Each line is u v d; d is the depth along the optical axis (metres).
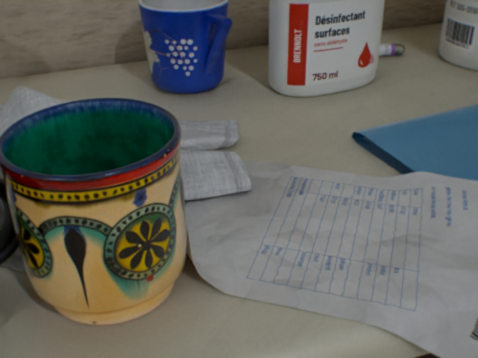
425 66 0.619
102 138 0.328
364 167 0.437
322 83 0.546
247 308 0.311
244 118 0.514
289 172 0.431
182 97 0.557
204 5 0.580
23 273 0.338
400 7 0.731
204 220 0.380
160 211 0.277
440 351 0.308
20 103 0.406
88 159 0.332
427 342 0.304
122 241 0.269
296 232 0.367
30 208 0.262
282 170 0.434
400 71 0.607
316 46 0.526
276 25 0.528
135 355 0.284
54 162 0.321
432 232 0.365
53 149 0.318
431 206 0.384
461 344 0.312
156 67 0.551
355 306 0.310
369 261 0.342
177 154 0.282
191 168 0.391
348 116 0.515
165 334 0.295
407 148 0.445
